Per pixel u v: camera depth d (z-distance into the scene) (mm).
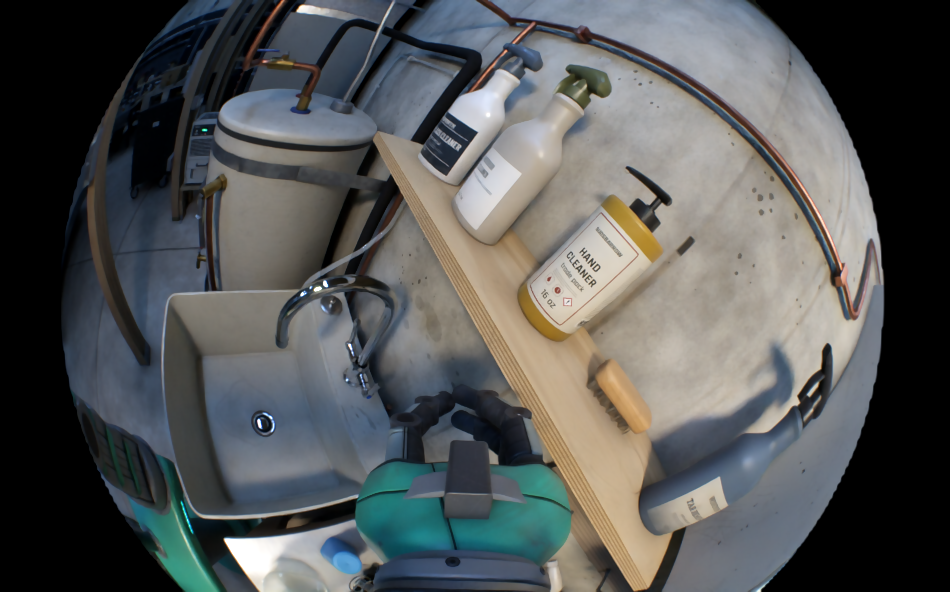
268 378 697
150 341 570
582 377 263
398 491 81
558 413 206
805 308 105
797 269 116
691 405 234
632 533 143
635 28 196
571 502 320
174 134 650
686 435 231
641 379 289
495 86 309
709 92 146
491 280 280
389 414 730
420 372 606
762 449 87
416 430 155
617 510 159
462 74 419
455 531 60
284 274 681
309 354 682
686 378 244
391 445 132
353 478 532
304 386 762
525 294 274
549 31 319
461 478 72
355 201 870
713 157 194
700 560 69
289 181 469
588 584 265
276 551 189
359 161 643
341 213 972
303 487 539
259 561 140
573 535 306
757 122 112
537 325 264
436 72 564
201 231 514
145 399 383
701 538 108
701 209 223
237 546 131
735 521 79
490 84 312
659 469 236
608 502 162
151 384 471
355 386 595
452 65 518
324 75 740
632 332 300
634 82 245
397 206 624
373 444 528
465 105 329
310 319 661
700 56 135
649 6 140
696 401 229
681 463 226
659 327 275
